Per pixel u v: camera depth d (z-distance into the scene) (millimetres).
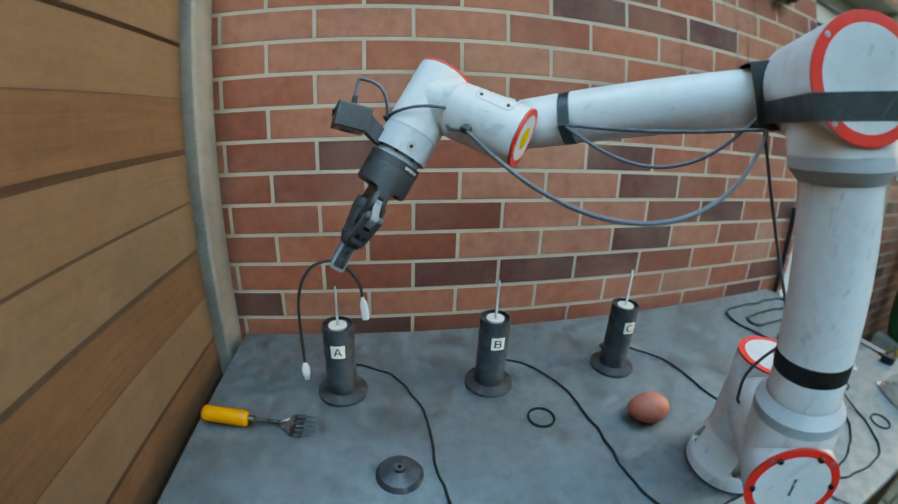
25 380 286
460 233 912
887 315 1297
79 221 404
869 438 354
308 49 777
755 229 993
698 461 432
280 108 806
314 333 954
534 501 445
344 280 922
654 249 971
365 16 768
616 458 495
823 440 222
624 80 841
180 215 696
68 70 365
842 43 174
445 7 774
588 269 967
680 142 894
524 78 826
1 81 263
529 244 934
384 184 479
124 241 507
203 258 778
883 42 150
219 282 815
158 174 611
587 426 578
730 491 377
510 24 792
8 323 276
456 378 739
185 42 660
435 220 899
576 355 792
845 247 210
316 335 901
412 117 476
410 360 805
